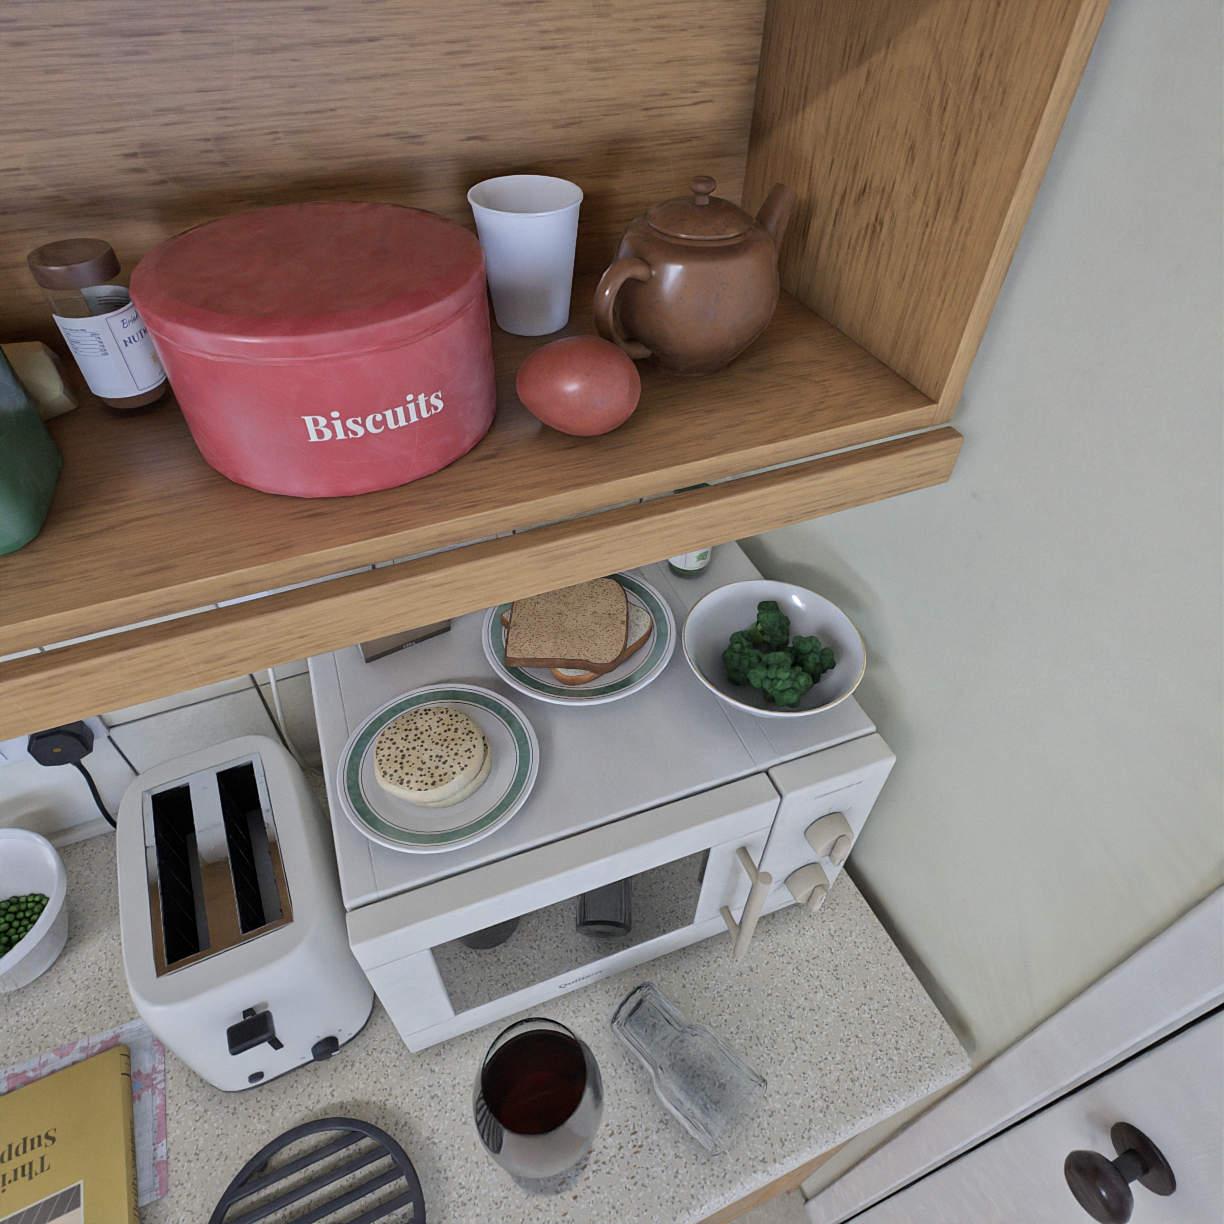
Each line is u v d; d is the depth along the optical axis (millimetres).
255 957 611
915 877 799
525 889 576
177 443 477
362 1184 652
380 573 427
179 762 735
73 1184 645
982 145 442
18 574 393
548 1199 661
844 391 535
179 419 495
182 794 726
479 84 539
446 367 426
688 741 666
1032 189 434
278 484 435
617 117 589
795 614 734
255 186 528
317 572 418
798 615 733
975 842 695
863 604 754
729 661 684
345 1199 644
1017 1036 714
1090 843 572
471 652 732
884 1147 1007
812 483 501
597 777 639
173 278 407
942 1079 733
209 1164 674
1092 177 440
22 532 404
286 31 480
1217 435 416
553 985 734
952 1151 853
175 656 396
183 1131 690
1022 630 578
